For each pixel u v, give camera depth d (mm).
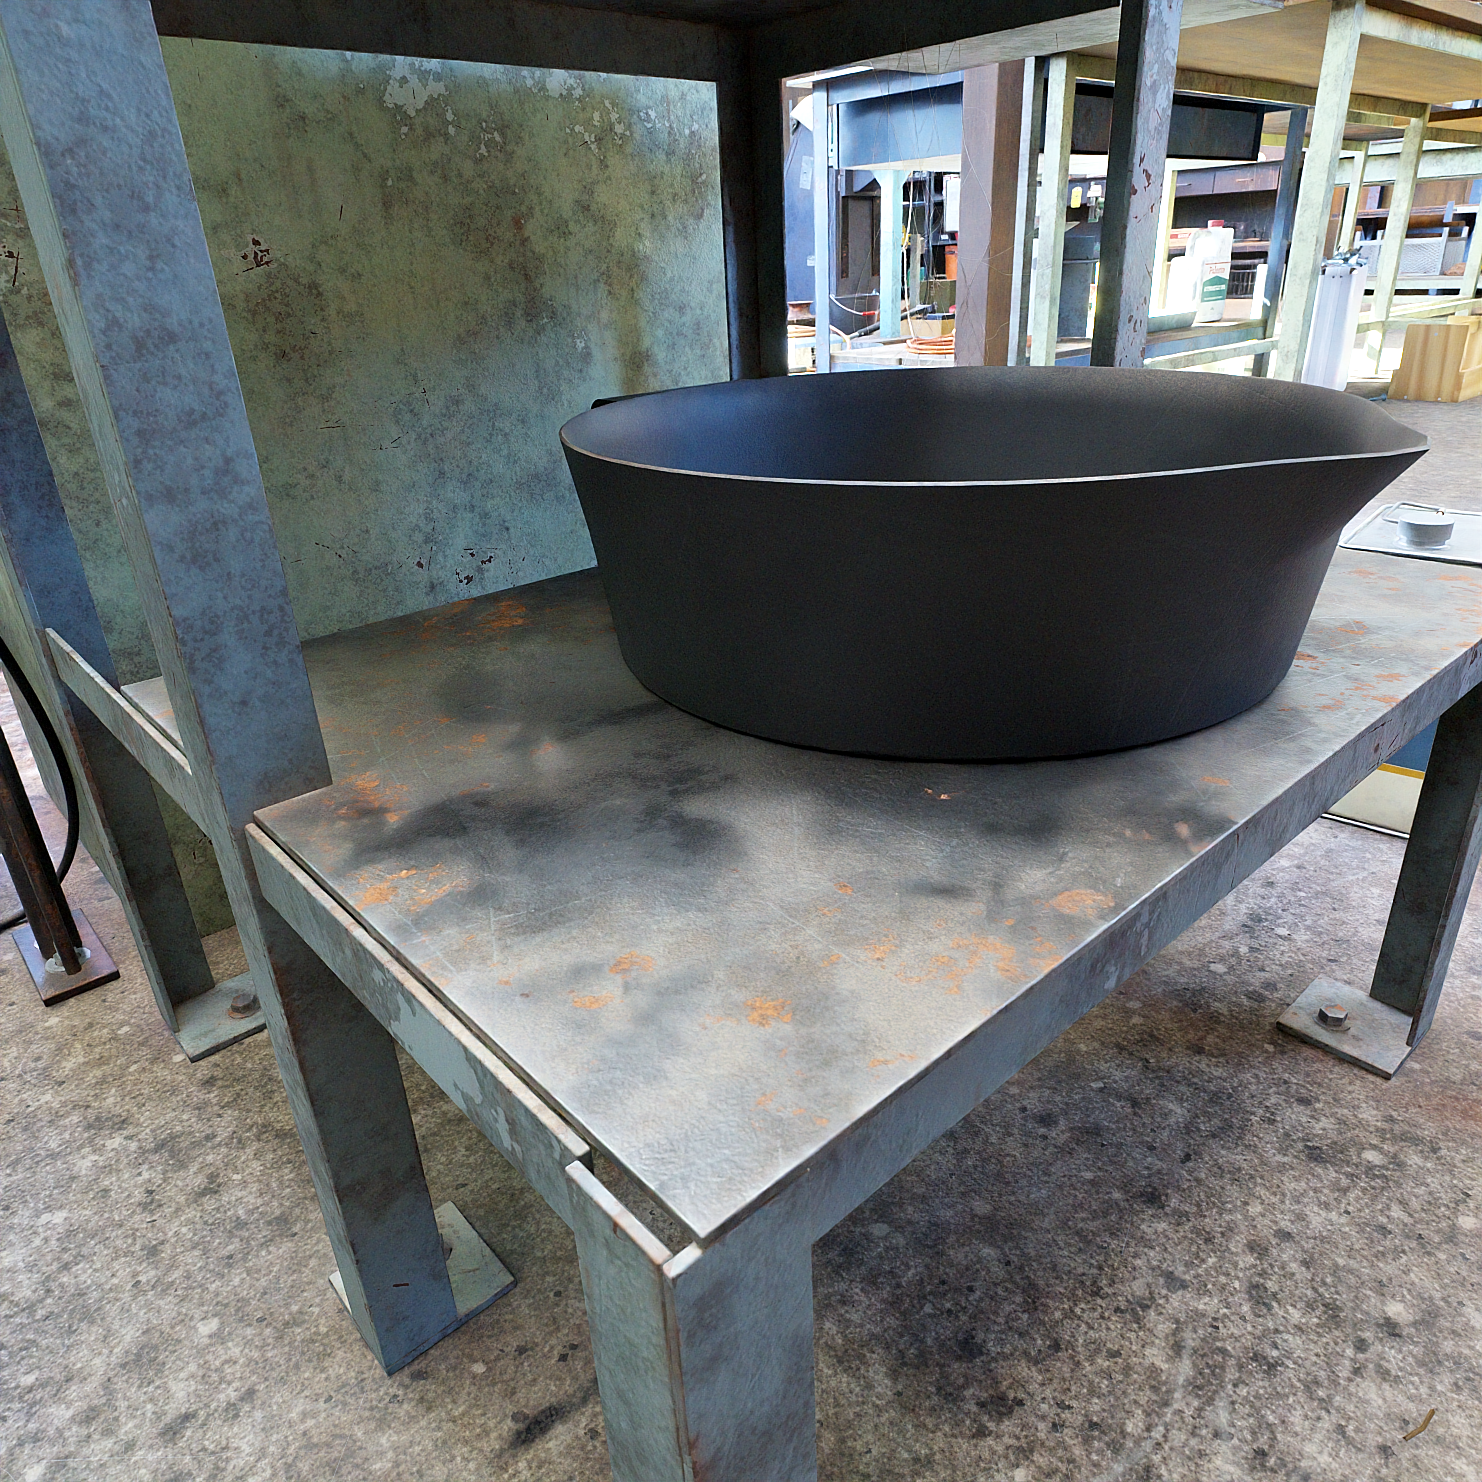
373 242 772
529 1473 455
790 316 6542
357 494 817
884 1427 466
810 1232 231
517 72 806
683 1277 203
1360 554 611
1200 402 561
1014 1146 608
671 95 899
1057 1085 650
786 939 292
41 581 622
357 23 646
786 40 806
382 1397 488
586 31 744
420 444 839
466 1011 269
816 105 2629
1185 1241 546
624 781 384
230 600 349
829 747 395
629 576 424
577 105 846
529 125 824
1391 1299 511
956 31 703
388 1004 305
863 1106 234
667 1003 269
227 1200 596
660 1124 231
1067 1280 528
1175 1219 558
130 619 735
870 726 383
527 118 822
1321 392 485
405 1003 291
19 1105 673
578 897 315
